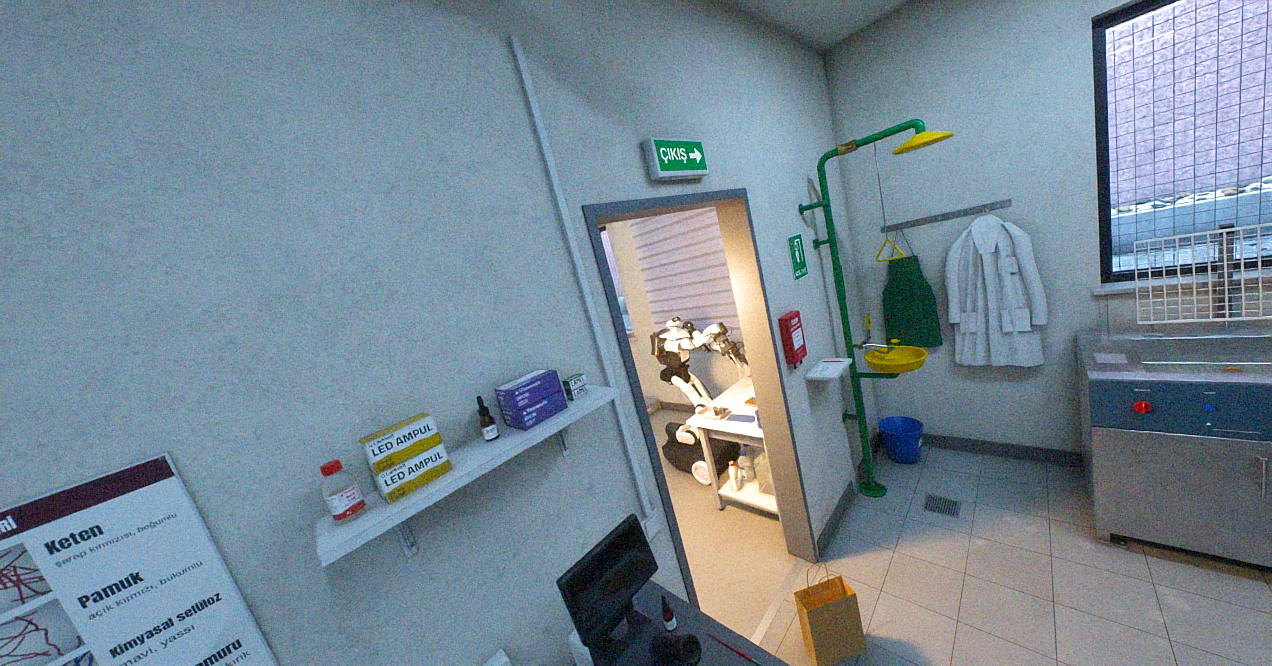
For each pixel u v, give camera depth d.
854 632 1.662
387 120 0.821
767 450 2.168
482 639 0.908
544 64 1.097
